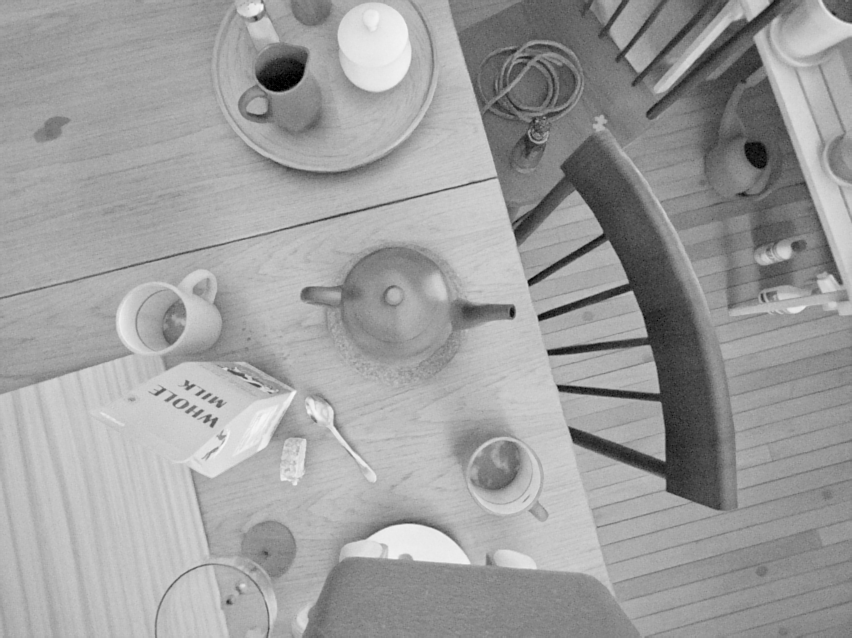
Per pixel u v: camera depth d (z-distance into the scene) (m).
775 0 0.661
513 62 0.954
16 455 0.580
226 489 0.580
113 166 0.631
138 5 0.659
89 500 0.573
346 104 0.608
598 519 1.288
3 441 0.582
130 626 0.555
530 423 0.588
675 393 0.515
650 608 1.260
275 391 0.521
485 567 0.051
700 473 0.478
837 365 1.336
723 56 0.760
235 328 0.604
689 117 1.428
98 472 0.577
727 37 1.427
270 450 0.585
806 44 0.969
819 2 0.894
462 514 0.575
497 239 0.616
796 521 1.286
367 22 0.511
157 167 0.630
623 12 1.438
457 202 0.623
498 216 0.620
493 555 0.128
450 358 0.588
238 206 0.623
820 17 0.903
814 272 1.369
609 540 1.282
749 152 1.354
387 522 0.574
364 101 0.608
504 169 0.941
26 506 0.572
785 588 1.265
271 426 0.554
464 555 0.552
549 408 0.590
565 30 0.977
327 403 0.585
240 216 0.621
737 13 1.070
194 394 0.403
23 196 0.626
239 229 0.619
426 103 0.601
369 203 0.623
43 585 0.561
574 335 1.350
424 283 0.469
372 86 0.568
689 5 1.440
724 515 1.288
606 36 0.975
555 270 0.716
